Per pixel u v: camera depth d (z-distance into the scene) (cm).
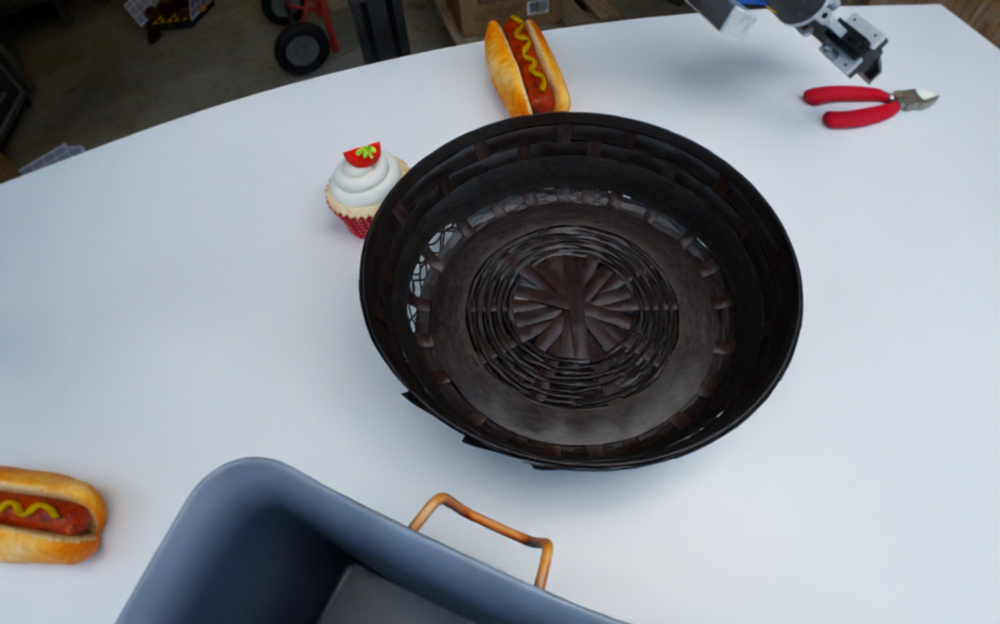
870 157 45.9
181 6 219.1
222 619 19.4
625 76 52.5
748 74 52.8
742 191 33.5
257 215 44.4
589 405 32.5
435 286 37.5
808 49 55.8
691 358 33.6
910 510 29.0
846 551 28.2
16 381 36.3
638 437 31.2
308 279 40.5
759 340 30.7
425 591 20.0
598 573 28.8
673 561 28.9
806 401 33.6
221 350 37.4
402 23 60.4
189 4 198.9
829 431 32.4
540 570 17.9
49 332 38.9
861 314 36.9
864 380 34.1
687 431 29.1
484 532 30.4
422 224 36.5
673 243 38.4
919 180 44.3
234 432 34.0
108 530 30.1
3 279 42.4
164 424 34.4
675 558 29.0
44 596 27.5
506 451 24.6
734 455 32.1
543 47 48.3
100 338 38.3
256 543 20.8
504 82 46.7
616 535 30.0
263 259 41.8
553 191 41.1
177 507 31.2
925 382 33.6
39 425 34.2
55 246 44.2
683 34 57.0
